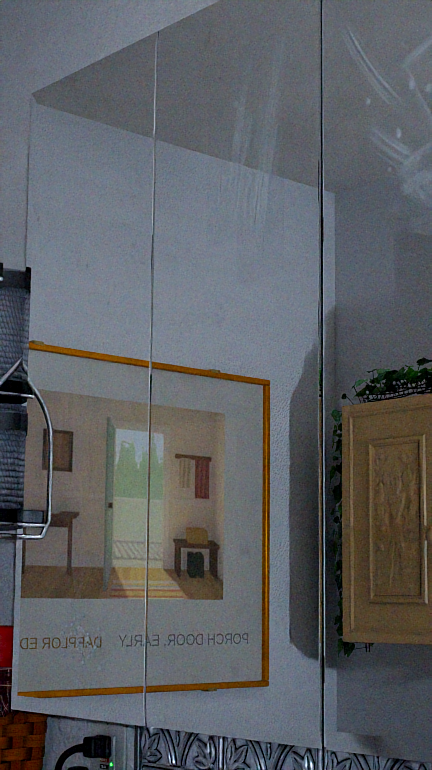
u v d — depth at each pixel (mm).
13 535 1602
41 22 1916
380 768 1285
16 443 1649
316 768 1349
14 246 1903
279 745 1387
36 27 1925
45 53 1898
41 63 1903
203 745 1477
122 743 1583
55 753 1692
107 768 1595
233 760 1437
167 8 1688
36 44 1919
